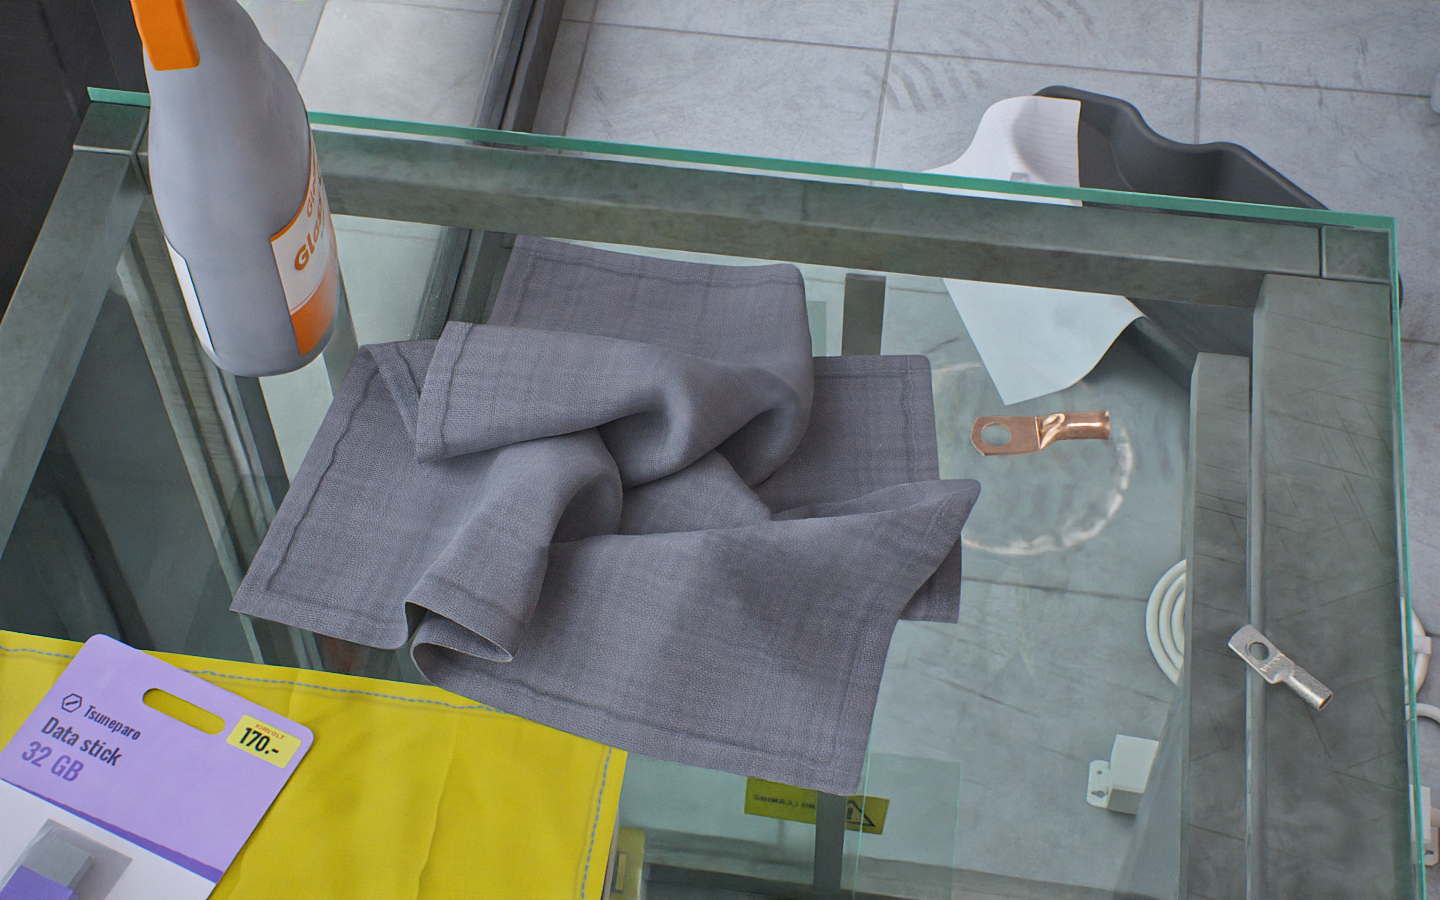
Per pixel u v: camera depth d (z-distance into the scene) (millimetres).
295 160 737
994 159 2052
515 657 719
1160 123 2151
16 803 696
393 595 738
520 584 703
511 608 700
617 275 816
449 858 683
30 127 1029
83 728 710
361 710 714
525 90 2092
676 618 708
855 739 703
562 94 2190
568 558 720
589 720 706
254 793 695
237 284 747
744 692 712
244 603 737
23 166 1052
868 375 787
